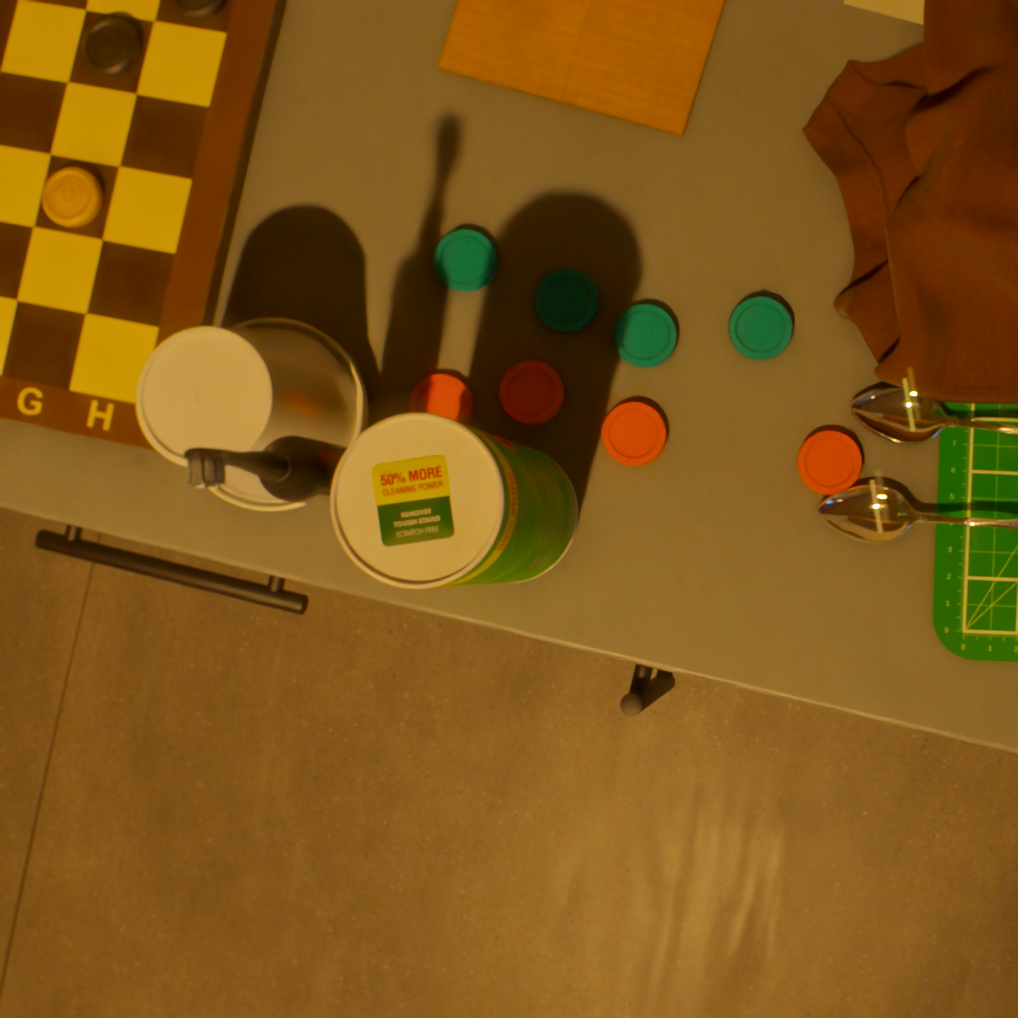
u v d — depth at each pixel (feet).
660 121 2.639
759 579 2.625
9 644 5.578
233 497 2.585
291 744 5.563
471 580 2.169
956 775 5.550
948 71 2.588
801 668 2.620
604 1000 5.529
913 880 5.538
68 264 2.600
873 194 2.601
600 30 2.645
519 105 2.653
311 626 5.576
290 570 2.628
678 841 5.546
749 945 5.533
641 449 2.616
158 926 5.543
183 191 2.603
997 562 2.616
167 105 2.608
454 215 2.647
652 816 5.549
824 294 2.640
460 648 5.571
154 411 2.285
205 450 1.818
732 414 2.634
